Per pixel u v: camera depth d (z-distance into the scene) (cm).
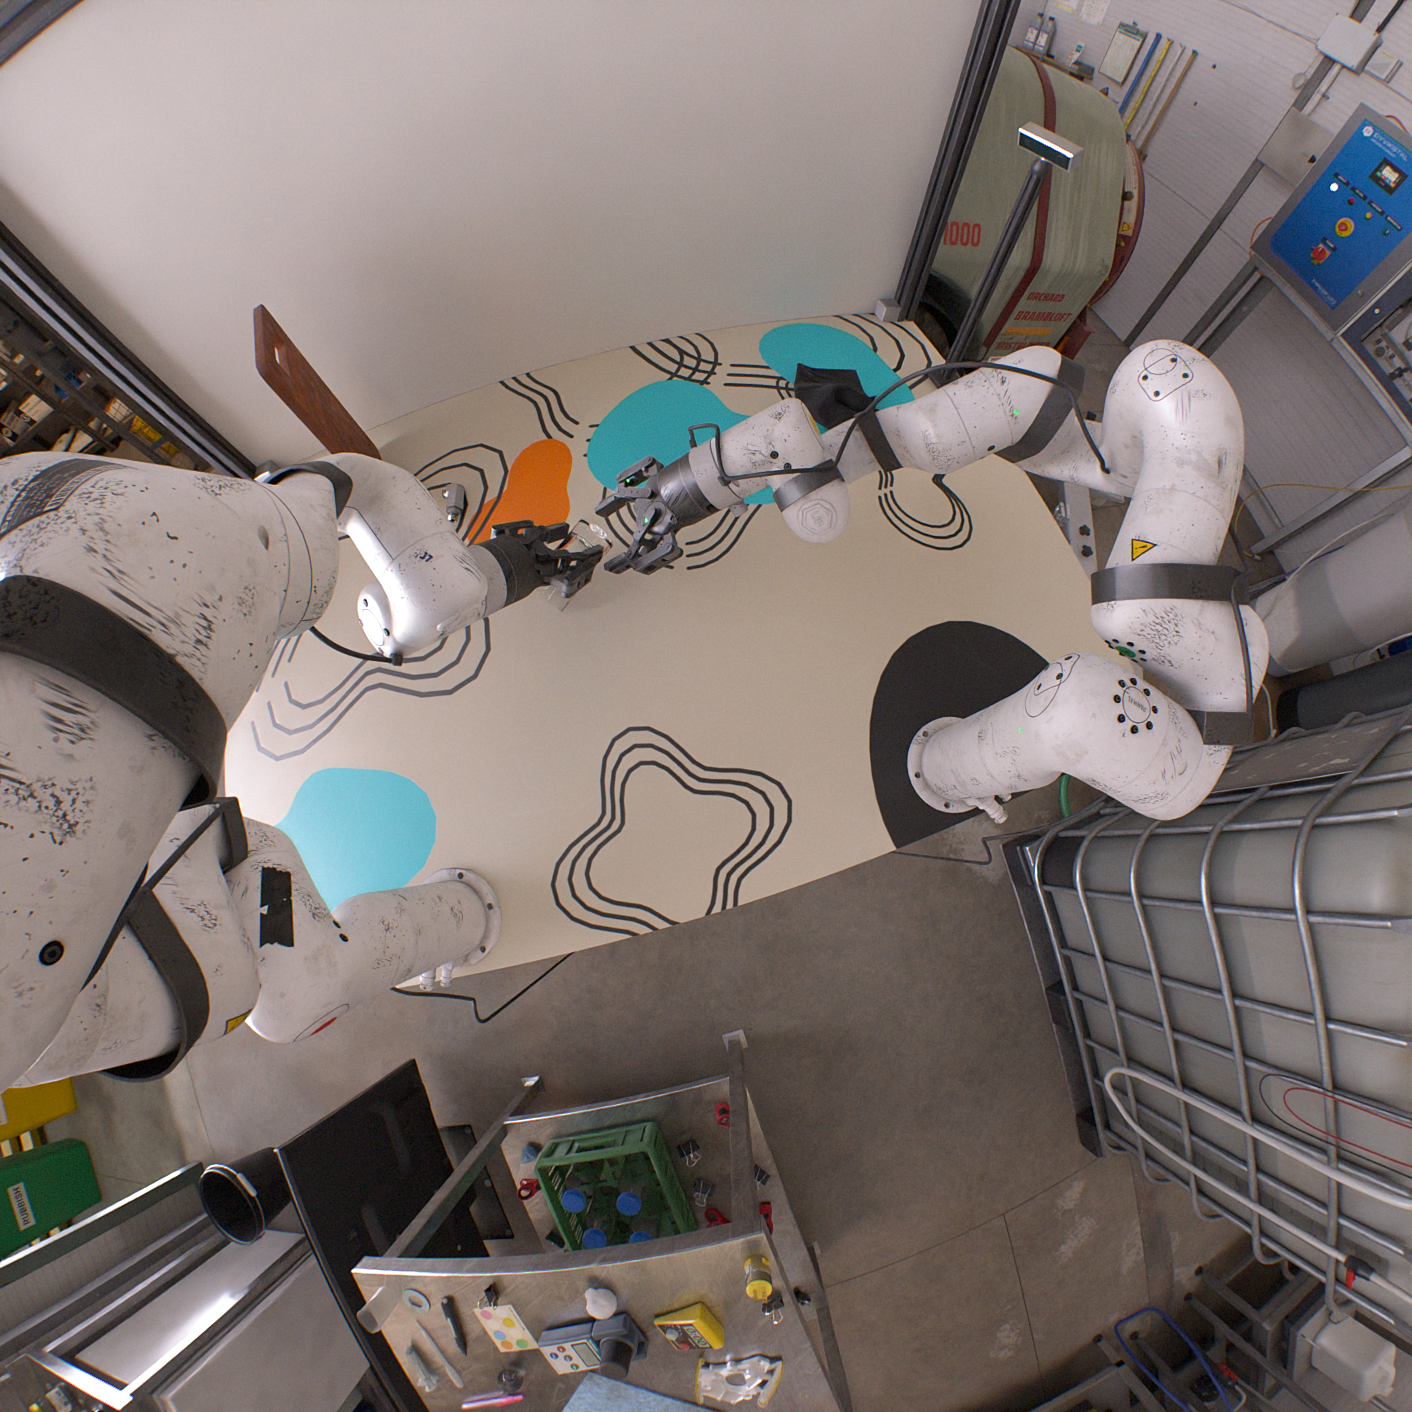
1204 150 119.0
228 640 10.5
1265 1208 43.4
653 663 61.4
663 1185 80.8
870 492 70.3
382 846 53.5
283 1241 81.3
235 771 54.9
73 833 6.1
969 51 36.5
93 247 23.2
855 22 33.4
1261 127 88.8
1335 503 131.6
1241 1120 55.1
